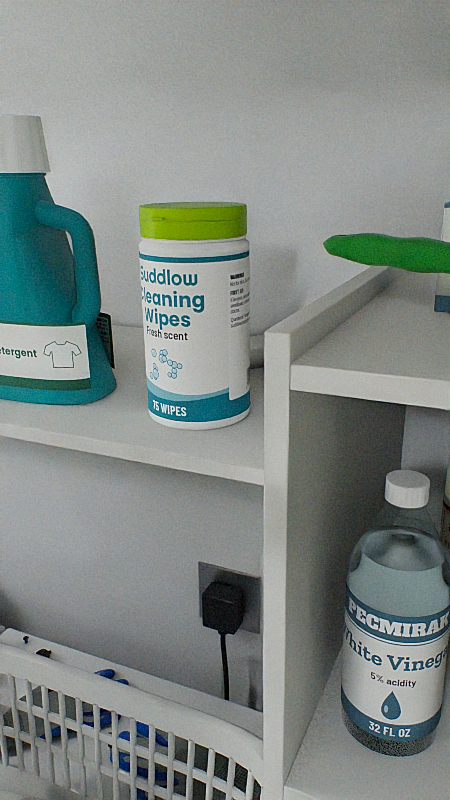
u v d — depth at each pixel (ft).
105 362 2.412
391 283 2.277
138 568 3.959
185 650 4.014
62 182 3.319
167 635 4.037
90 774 3.134
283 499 1.504
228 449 1.944
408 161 2.630
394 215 2.716
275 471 1.489
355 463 2.125
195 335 1.968
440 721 1.992
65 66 3.112
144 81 2.976
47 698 2.806
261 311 3.095
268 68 2.738
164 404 2.080
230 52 2.781
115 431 2.086
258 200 2.932
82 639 4.374
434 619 1.710
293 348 1.399
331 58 2.628
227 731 2.424
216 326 1.973
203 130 2.934
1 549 4.423
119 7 2.917
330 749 1.902
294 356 1.413
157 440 2.014
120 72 3.009
